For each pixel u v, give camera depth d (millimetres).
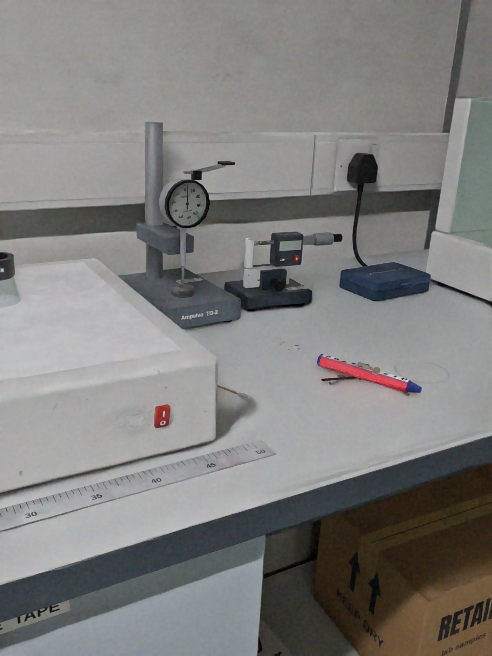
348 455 585
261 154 1029
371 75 1140
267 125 1074
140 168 941
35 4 852
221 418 638
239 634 585
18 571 432
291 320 907
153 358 548
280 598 1358
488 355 821
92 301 670
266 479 544
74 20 880
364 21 1098
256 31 1011
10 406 479
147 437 548
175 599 532
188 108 999
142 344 570
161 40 945
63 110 912
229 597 563
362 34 1104
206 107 1013
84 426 515
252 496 521
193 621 551
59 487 520
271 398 683
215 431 583
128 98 950
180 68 972
